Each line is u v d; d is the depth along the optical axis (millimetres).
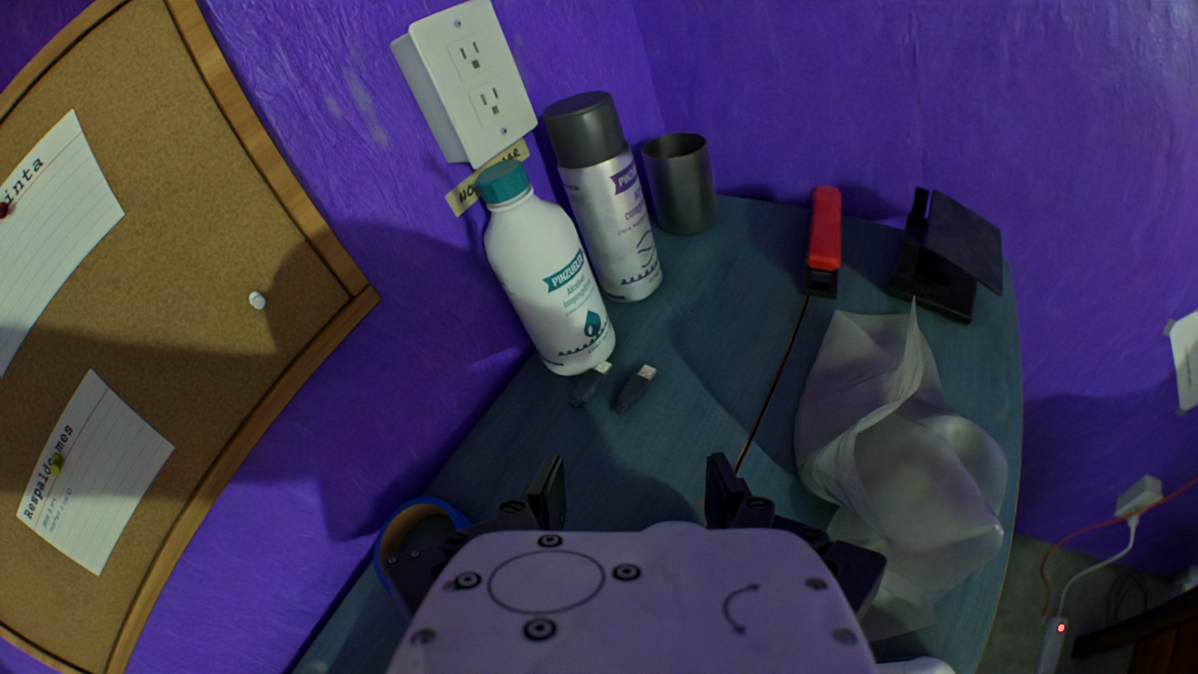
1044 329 364
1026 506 573
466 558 99
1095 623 355
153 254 146
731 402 329
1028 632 474
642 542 105
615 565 93
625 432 339
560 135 310
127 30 79
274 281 216
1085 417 367
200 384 187
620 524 291
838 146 417
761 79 410
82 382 117
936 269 330
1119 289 237
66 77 58
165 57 109
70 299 105
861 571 98
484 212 354
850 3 279
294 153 210
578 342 357
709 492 170
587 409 364
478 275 370
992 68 226
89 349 120
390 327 312
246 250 195
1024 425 478
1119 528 369
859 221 420
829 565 107
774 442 296
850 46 317
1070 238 269
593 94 314
